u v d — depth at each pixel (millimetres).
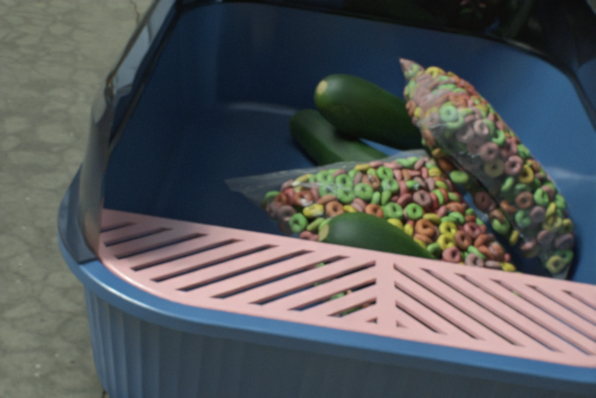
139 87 751
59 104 980
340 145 881
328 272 572
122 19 1212
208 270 556
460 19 982
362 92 862
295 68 1010
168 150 884
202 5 951
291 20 993
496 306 566
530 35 965
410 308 552
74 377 635
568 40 925
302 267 574
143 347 556
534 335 548
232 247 581
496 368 516
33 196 821
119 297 525
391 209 718
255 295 542
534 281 595
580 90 884
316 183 730
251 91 1020
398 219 719
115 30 1176
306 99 1022
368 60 1004
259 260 573
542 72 963
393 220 712
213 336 519
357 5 982
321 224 703
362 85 866
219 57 992
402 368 538
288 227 737
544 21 948
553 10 936
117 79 544
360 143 877
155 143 823
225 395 565
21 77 1023
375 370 541
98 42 1136
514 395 543
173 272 551
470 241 722
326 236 613
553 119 938
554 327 555
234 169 907
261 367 547
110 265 547
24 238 765
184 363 552
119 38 1156
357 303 549
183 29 934
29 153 884
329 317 533
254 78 1015
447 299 568
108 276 538
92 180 541
